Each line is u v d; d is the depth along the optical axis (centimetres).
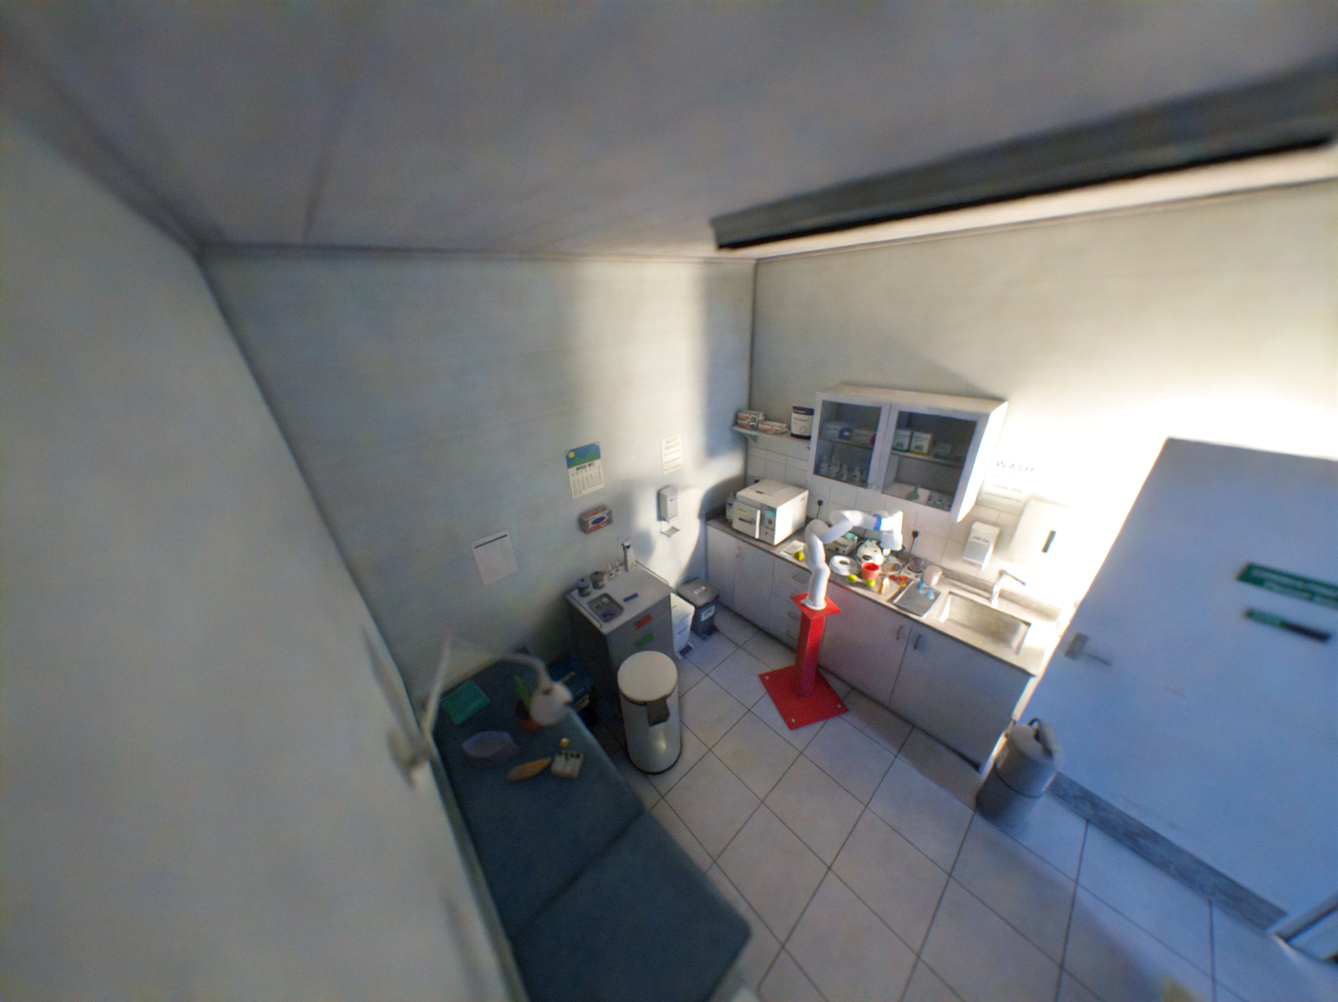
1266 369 151.5
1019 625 228.5
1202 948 171.1
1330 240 134.7
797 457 320.0
